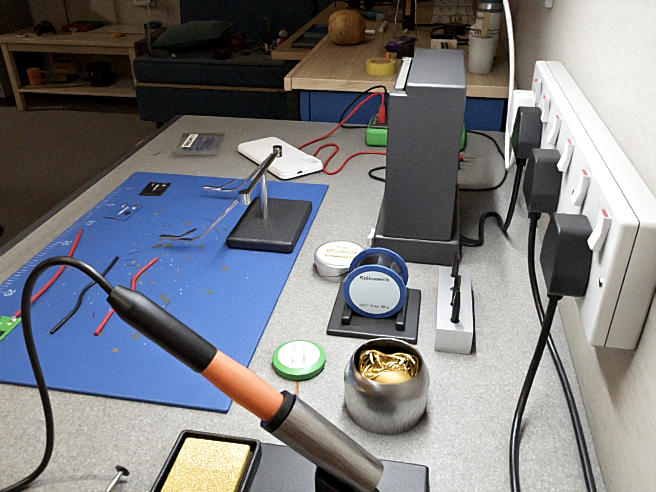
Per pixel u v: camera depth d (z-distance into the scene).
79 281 0.594
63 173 2.855
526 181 0.500
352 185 0.806
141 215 0.721
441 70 0.579
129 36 3.508
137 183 0.805
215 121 1.050
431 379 0.474
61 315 0.545
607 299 0.340
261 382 0.319
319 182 0.815
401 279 0.510
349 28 1.241
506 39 1.225
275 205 0.712
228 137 0.977
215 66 3.000
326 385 0.469
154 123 3.512
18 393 0.463
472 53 1.045
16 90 3.669
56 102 3.903
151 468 0.400
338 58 1.168
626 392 0.366
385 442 0.419
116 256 0.630
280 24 3.505
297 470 0.384
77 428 0.431
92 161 2.989
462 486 0.387
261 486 0.373
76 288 0.583
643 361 0.343
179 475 0.365
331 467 0.322
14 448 0.416
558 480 0.390
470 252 0.648
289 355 0.486
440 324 0.498
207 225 0.698
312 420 0.320
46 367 0.483
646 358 0.339
